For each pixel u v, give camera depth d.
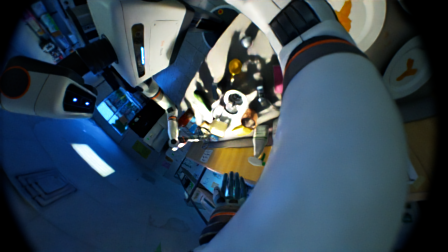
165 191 2.187
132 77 0.176
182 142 0.495
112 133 2.248
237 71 0.280
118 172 1.202
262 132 0.453
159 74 1.783
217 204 0.117
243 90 0.381
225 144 0.878
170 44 0.197
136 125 2.539
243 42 0.187
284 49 0.053
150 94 0.362
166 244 0.481
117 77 1.051
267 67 0.243
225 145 0.865
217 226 0.053
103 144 1.395
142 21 0.067
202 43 0.888
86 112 0.076
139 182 1.604
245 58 0.256
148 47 0.139
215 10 0.376
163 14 0.083
